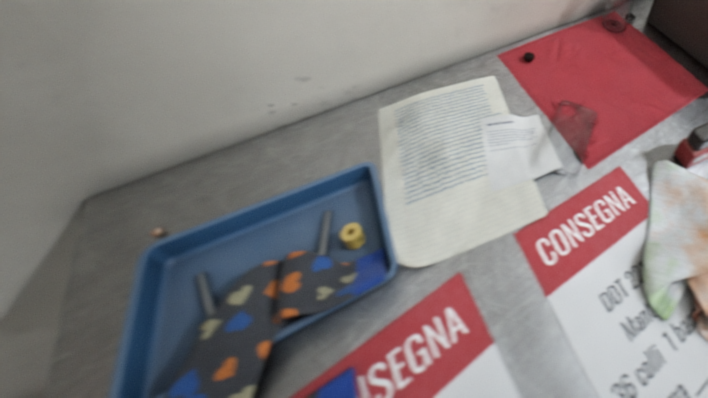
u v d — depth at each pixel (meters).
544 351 0.428
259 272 0.414
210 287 0.426
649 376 0.425
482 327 0.436
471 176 0.567
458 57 0.757
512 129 0.634
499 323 0.442
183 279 0.428
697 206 0.571
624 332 0.453
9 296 0.495
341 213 0.507
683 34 0.882
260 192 0.515
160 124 0.485
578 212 0.558
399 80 0.696
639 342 0.447
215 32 0.462
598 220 0.553
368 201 0.524
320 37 0.550
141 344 0.374
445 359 0.410
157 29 0.424
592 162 0.627
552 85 0.750
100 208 0.473
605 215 0.561
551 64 0.797
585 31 0.903
